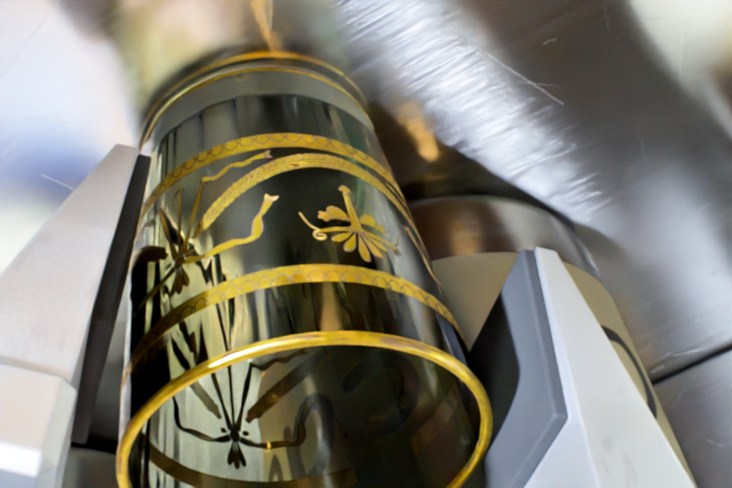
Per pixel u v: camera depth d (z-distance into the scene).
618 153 0.196
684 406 0.257
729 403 0.252
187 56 0.158
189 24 0.154
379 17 0.161
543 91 0.180
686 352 0.258
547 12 0.167
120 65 0.156
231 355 0.117
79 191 0.125
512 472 0.131
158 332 0.128
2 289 0.107
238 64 0.161
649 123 0.192
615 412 0.123
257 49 0.160
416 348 0.122
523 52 0.172
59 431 0.091
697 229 0.220
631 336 0.246
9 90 0.155
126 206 0.127
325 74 0.167
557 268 0.145
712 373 0.258
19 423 0.089
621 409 0.124
